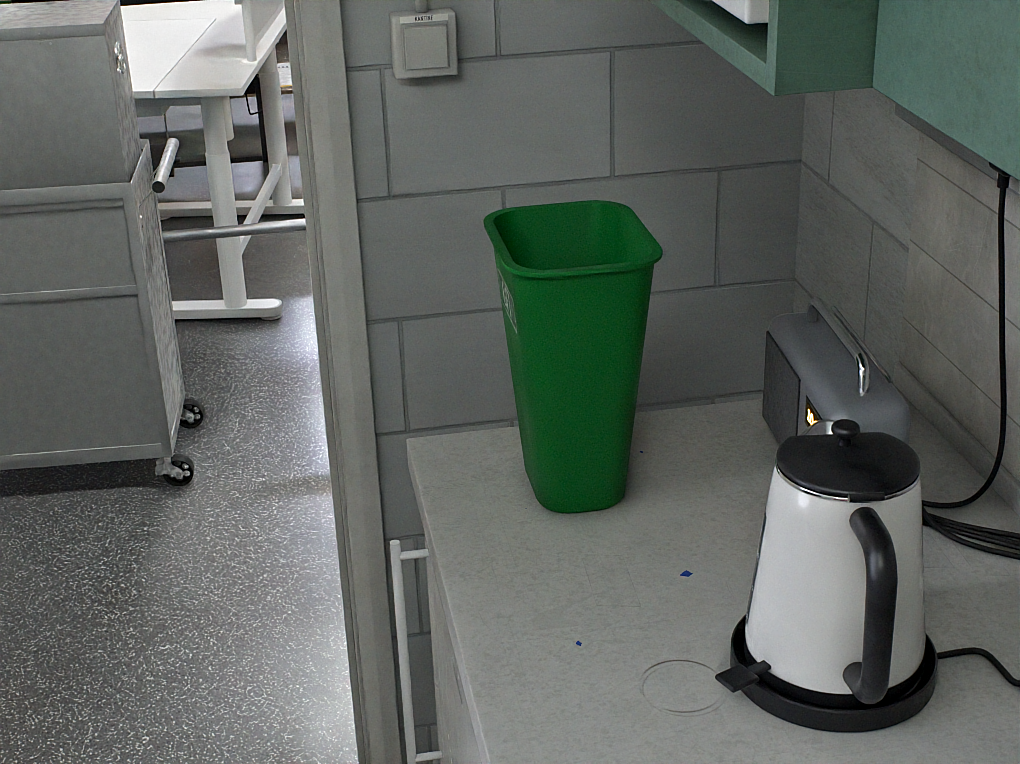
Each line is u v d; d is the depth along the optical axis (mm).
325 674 2862
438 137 2012
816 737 1262
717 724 1282
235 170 5735
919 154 1724
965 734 1259
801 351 1593
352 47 1939
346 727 2717
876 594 1152
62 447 3464
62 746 2696
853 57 1025
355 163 2007
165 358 3517
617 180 2084
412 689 2398
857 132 1911
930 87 944
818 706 1275
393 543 1739
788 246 2175
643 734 1273
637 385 1549
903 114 1651
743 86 2057
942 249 1691
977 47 878
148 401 3435
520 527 1582
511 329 1560
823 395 1507
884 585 1148
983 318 1611
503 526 1585
